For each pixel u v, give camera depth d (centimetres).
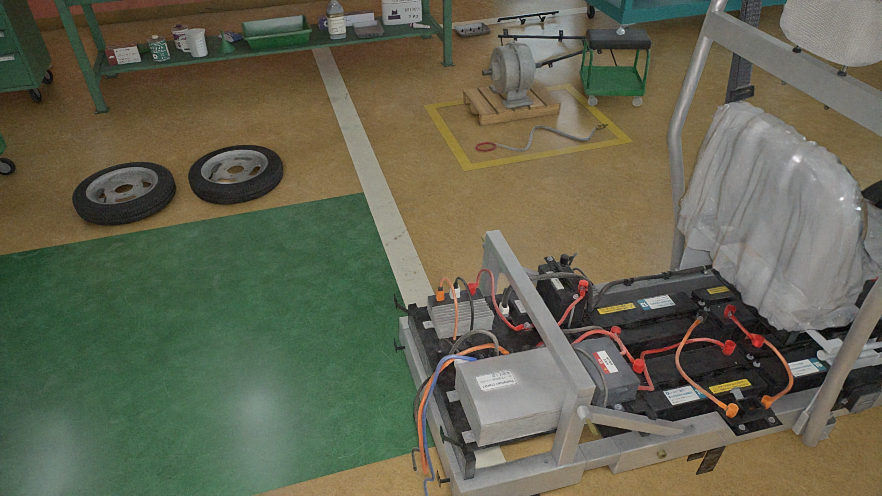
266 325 245.8
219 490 191.5
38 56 402.4
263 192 314.3
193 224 298.9
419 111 387.1
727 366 174.9
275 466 197.5
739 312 192.7
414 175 329.7
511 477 143.8
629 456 152.5
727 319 190.2
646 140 354.3
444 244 283.9
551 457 148.5
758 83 410.0
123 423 211.2
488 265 174.9
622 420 143.7
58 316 251.7
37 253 283.6
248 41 413.6
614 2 468.8
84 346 238.8
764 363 176.5
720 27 155.9
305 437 205.6
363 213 303.5
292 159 344.7
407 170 333.7
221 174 320.7
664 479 191.9
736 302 196.6
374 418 211.0
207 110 393.2
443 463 152.8
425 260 275.3
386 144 355.8
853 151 341.0
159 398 219.0
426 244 284.1
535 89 391.1
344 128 371.2
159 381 224.9
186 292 261.6
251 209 308.0
